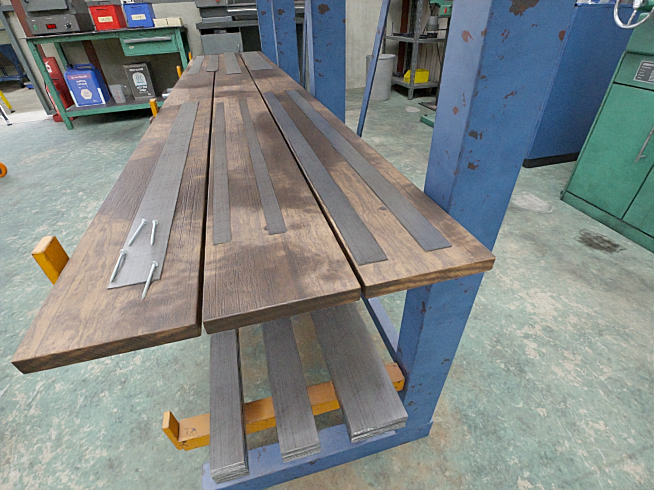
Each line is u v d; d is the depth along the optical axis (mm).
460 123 327
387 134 2710
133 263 313
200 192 438
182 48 3082
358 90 4197
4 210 1855
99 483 736
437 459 761
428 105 3410
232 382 567
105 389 930
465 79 307
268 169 493
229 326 265
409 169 2119
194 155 553
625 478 707
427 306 477
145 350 1038
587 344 1000
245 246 334
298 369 582
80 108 3205
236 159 531
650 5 1118
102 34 2858
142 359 1011
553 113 1874
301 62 3647
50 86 2964
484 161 350
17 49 3288
